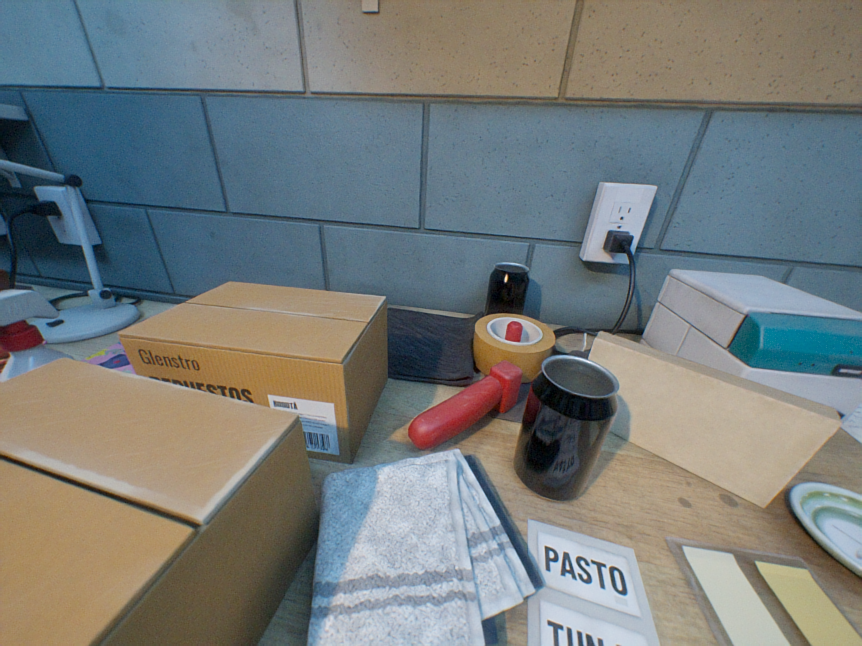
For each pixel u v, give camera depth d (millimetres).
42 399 194
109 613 106
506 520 255
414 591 189
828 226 468
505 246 566
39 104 612
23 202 723
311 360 254
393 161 540
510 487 291
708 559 240
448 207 556
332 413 276
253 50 505
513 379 350
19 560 118
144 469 155
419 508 235
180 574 127
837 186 446
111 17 522
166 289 758
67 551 122
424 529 222
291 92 523
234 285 378
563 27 426
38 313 364
